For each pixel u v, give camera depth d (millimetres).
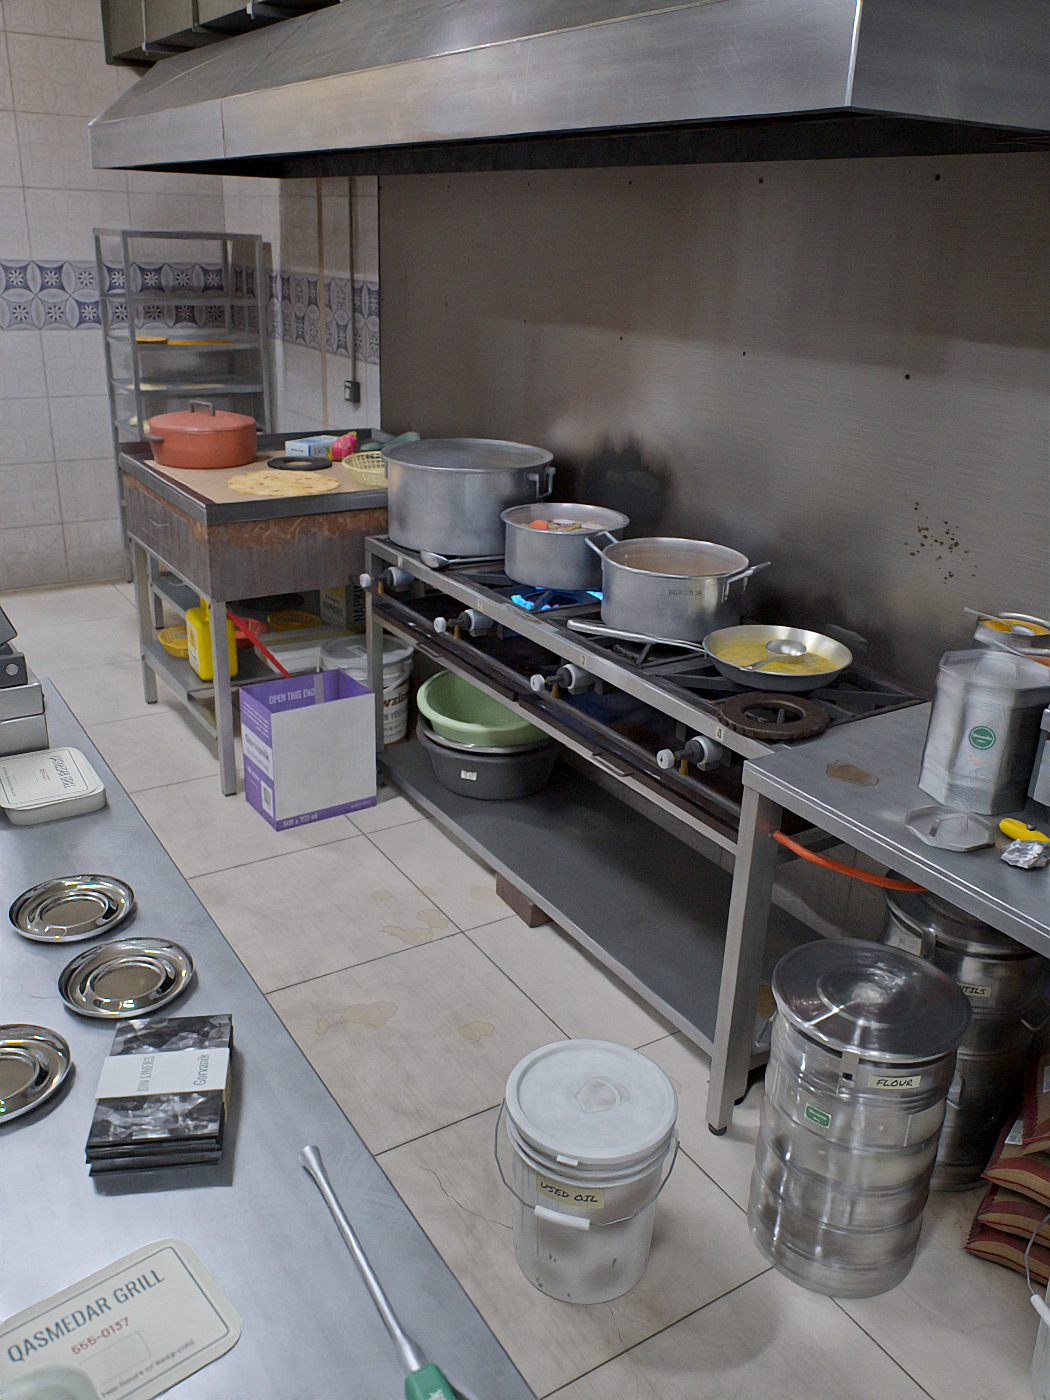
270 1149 1115
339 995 2769
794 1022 1897
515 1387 895
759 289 2729
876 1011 1922
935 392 2368
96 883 1538
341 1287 974
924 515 2443
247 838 3454
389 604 3363
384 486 3689
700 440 2989
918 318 2372
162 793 3705
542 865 3150
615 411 3271
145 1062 1163
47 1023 1277
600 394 3317
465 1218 2159
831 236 2522
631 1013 2743
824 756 2117
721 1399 1841
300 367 5130
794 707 2318
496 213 3605
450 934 3023
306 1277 982
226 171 4779
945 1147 2220
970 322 2273
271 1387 888
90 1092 1179
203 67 3786
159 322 5596
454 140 2350
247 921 3047
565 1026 2690
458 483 3250
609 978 2869
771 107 1613
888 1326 1975
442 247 3916
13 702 1816
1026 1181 2012
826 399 2616
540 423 3602
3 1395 873
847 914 2844
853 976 2012
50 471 5556
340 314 4690
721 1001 2275
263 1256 1000
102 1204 1046
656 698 2435
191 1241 1012
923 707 2393
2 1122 1136
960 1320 1991
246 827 3517
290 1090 1192
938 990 1985
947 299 2307
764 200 2669
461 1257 2077
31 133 5054
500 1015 2719
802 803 1981
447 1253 2084
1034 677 1919
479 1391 891
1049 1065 2075
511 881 3124
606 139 3099
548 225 3388
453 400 4029
